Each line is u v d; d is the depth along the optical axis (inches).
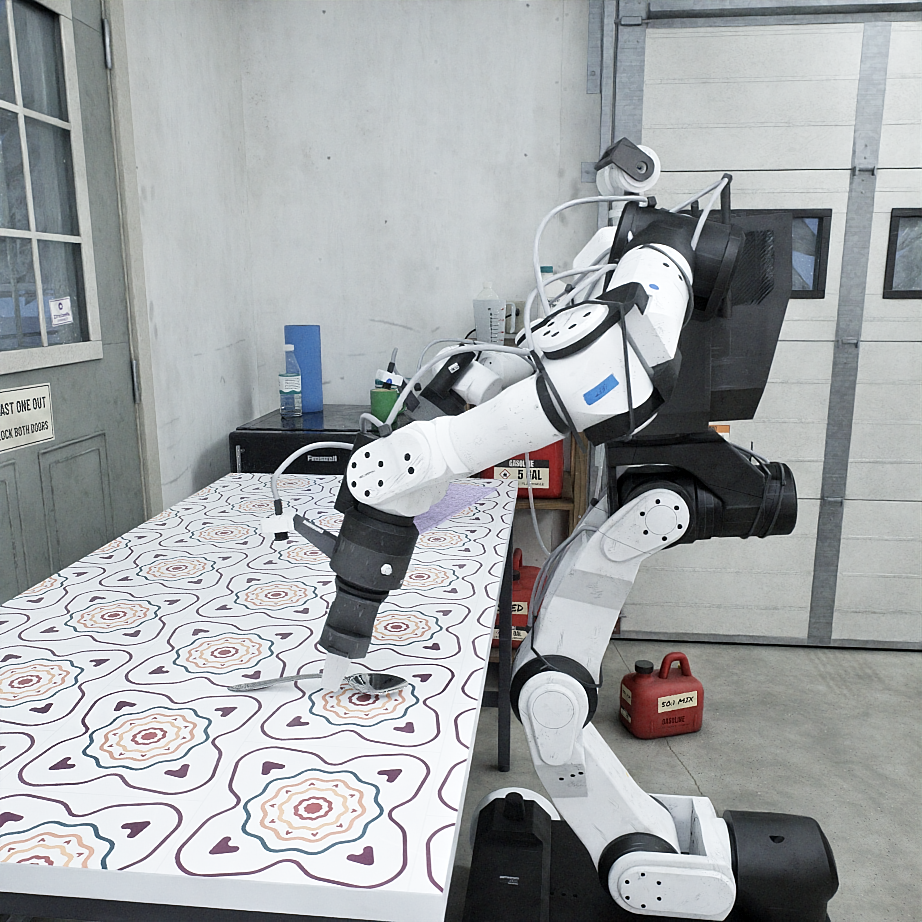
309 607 48.72
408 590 51.44
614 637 117.92
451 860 28.05
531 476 98.71
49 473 68.34
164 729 35.27
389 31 105.95
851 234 103.78
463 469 34.43
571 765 52.95
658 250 36.50
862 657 112.91
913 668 109.64
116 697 38.03
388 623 46.39
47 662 41.58
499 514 68.65
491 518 67.46
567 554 55.47
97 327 74.62
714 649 115.41
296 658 42.02
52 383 68.51
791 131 102.04
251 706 37.21
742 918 56.19
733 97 101.87
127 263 79.83
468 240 110.43
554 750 52.40
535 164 107.63
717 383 46.68
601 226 104.96
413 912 25.94
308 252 112.78
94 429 75.04
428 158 108.74
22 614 47.68
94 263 74.50
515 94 106.09
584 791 54.62
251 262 113.80
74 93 70.29
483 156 108.03
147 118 83.60
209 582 52.85
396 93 107.43
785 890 53.69
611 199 39.47
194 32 94.18
